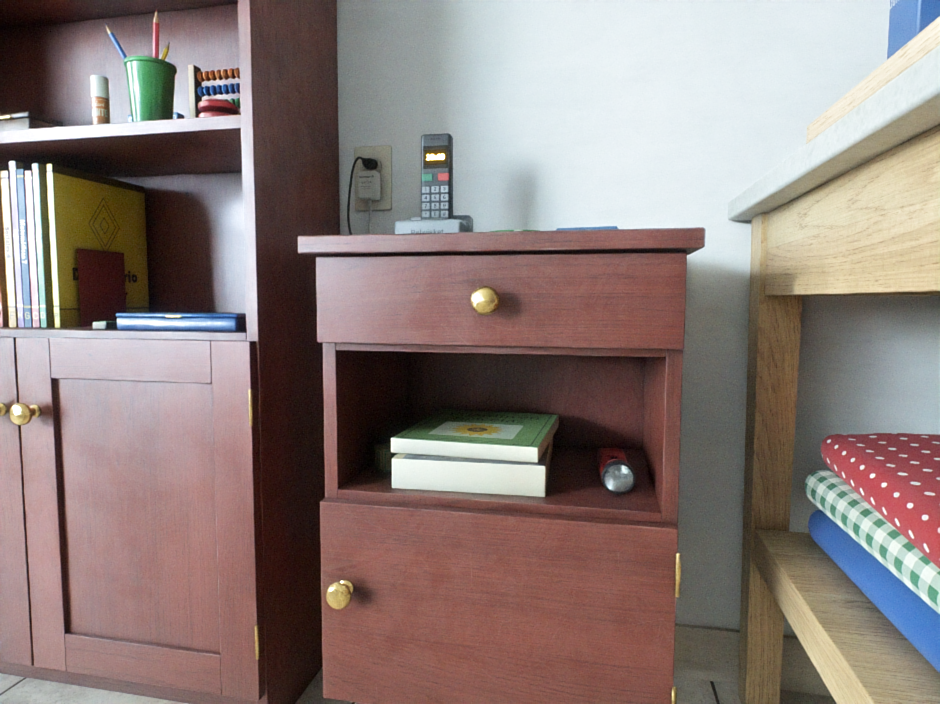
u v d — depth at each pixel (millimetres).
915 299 928
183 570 883
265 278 857
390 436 990
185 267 1166
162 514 883
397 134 1078
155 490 882
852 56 921
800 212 736
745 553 953
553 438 1032
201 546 873
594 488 796
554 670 727
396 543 757
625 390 1001
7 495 930
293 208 931
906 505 601
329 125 1049
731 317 985
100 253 1046
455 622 749
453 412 1007
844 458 761
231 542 853
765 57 946
